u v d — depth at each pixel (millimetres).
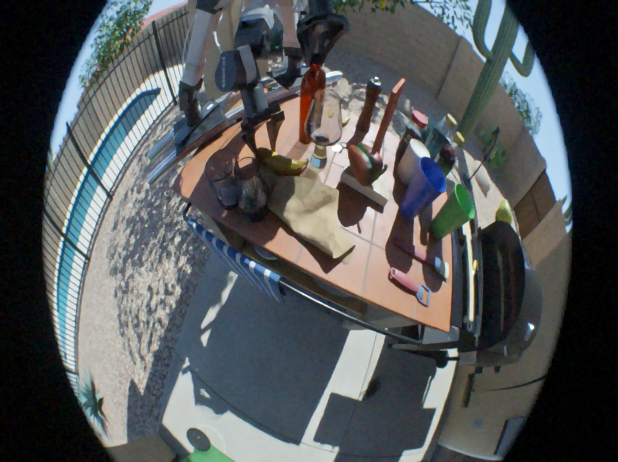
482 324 335
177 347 920
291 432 799
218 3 186
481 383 544
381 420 832
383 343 1077
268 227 376
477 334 312
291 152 468
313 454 727
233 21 395
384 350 1056
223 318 1072
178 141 415
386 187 414
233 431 744
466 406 555
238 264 410
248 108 323
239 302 1131
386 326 595
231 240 691
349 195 425
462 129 2134
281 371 977
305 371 989
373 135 535
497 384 356
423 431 727
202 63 315
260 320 1099
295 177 380
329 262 356
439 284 347
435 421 745
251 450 698
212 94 684
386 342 1080
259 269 361
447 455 492
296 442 767
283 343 1054
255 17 227
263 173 431
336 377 980
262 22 230
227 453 645
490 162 2366
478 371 322
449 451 511
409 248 371
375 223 400
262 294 1170
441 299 331
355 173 371
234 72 233
